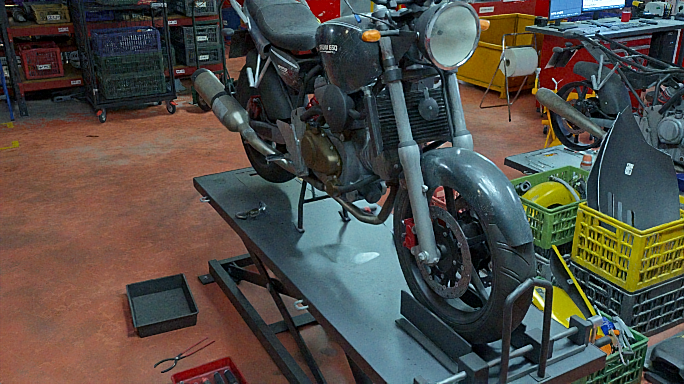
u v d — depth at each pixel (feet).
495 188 5.649
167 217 13.993
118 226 13.585
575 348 6.382
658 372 8.897
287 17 8.798
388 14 6.125
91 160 17.469
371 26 6.596
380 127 6.507
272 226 9.168
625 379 8.672
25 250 12.602
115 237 13.102
